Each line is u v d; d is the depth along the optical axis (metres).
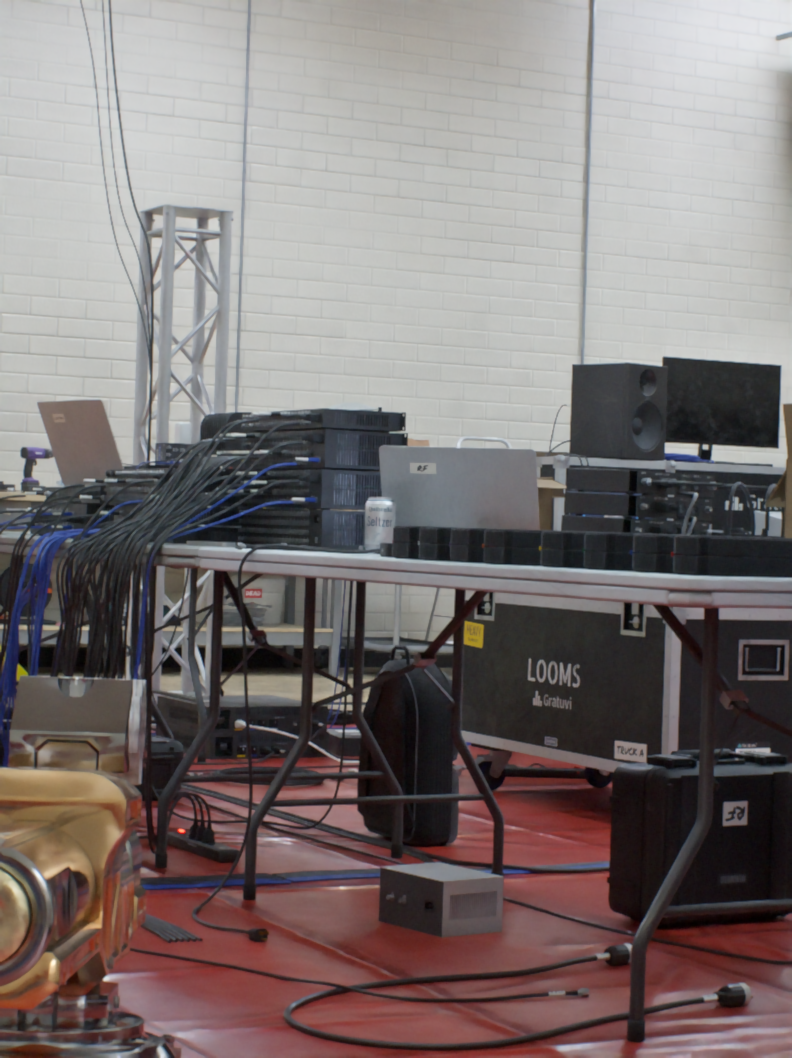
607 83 13.794
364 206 13.061
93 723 3.424
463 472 5.112
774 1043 3.694
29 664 5.762
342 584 13.033
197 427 9.413
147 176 12.458
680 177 14.044
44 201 12.194
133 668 5.232
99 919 3.104
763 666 6.295
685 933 4.687
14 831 2.845
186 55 12.552
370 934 4.558
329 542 5.350
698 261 14.114
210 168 12.626
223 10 12.648
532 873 5.439
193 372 9.416
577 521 4.510
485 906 4.614
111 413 12.384
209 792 6.792
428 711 5.812
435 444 13.293
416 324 13.225
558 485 8.538
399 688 5.862
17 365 12.139
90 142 12.307
